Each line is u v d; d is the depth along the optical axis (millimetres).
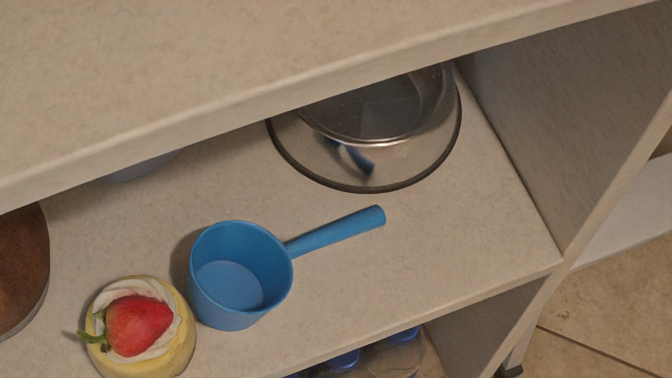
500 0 354
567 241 696
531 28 367
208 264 696
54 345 691
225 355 688
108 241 716
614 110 559
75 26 350
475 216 721
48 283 693
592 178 621
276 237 670
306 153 712
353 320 695
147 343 630
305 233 717
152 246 714
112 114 338
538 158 690
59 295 703
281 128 720
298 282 705
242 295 694
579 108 601
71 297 702
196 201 725
